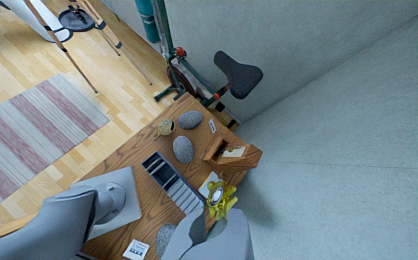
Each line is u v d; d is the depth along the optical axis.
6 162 0.834
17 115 0.927
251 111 1.060
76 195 0.195
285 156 0.324
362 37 0.385
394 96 0.202
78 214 0.188
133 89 1.206
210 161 0.331
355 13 0.362
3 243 0.121
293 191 0.228
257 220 0.245
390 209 0.122
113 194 0.281
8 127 0.892
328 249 0.137
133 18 1.099
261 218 0.241
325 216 0.161
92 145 0.988
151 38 0.568
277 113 0.633
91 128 1.018
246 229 0.102
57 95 1.032
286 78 0.647
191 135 0.397
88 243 0.269
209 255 0.079
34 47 1.107
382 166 0.151
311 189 0.203
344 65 0.423
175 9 0.802
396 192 0.127
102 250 0.271
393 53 0.274
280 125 0.494
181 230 0.108
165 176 0.341
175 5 0.779
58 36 1.133
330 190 0.179
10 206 0.779
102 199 0.251
